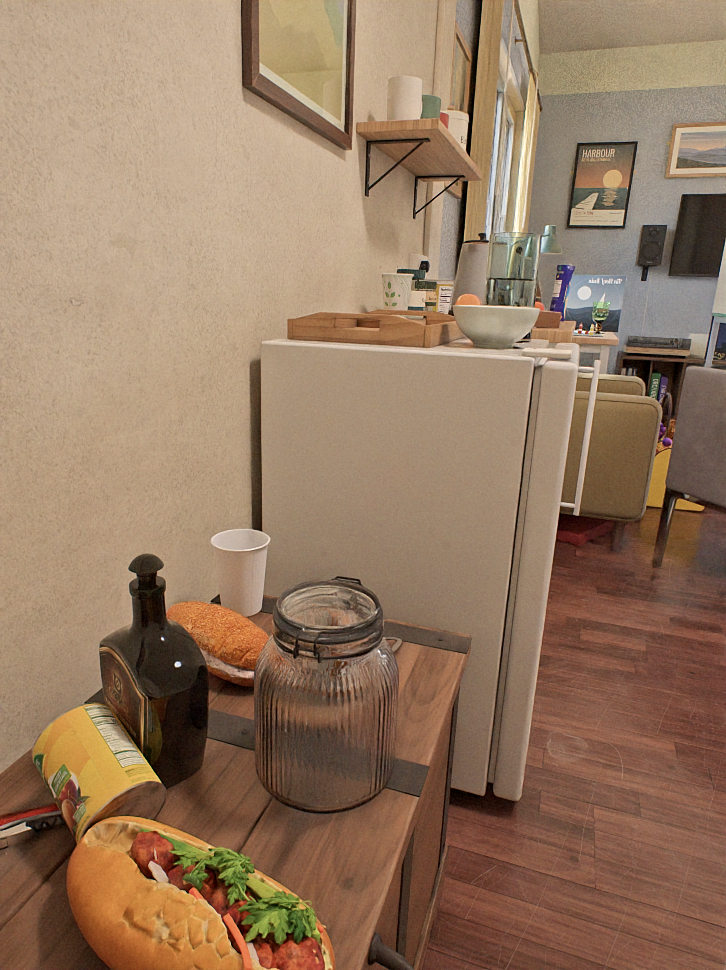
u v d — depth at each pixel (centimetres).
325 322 110.3
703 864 109.9
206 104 89.5
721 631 188.6
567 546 249.4
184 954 39.9
